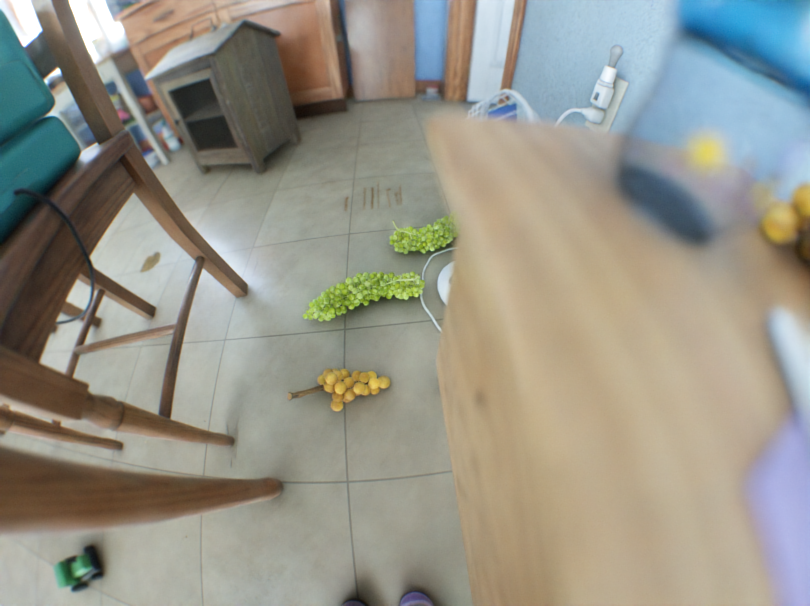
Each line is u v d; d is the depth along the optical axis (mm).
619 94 321
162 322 556
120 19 500
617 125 354
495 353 72
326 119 1266
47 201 121
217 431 424
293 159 997
